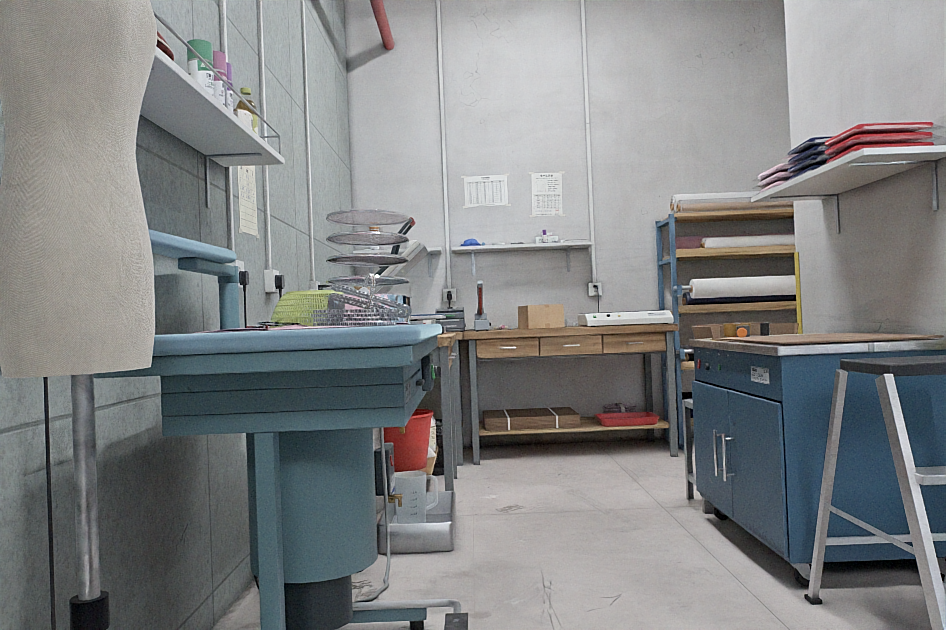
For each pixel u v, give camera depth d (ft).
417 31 16.748
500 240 16.686
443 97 16.728
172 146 6.536
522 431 14.829
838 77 9.688
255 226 8.993
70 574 4.637
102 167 2.862
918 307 8.159
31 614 4.219
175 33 5.045
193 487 6.705
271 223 9.751
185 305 6.689
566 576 8.056
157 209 6.165
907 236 8.310
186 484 6.546
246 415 4.761
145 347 3.035
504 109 16.726
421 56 16.740
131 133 3.073
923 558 5.289
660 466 13.663
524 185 16.703
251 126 7.213
